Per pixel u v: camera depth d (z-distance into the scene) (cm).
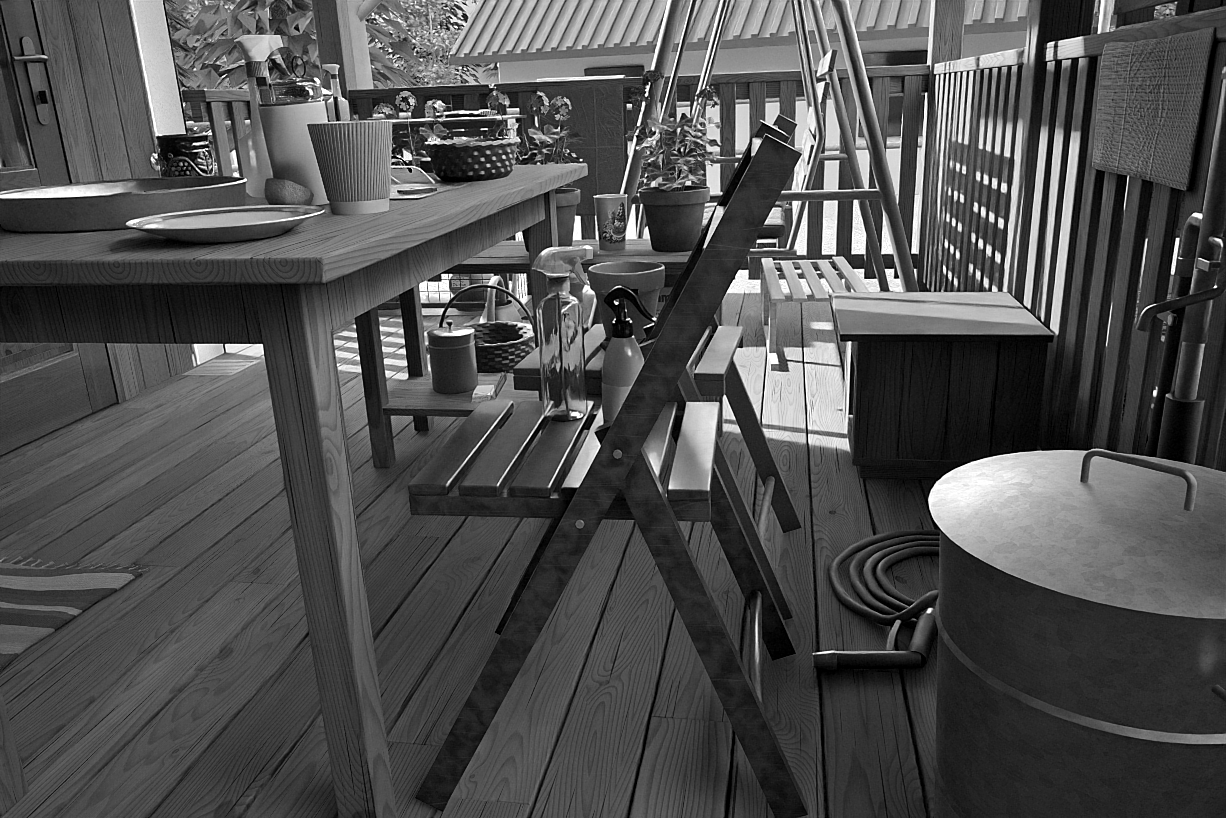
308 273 86.2
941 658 102.9
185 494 228.3
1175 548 85.0
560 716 140.5
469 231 146.0
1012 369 206.1
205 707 146.0
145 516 217.6
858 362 211.3
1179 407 131.2
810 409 271.4
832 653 148.0
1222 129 120.5
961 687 97.8
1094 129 184.8
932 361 208.5
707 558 186.6
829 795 122.7
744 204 93.1
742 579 148.3
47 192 129.4
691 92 409.6
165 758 134.8
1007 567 86.7
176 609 175.3
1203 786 85.2
